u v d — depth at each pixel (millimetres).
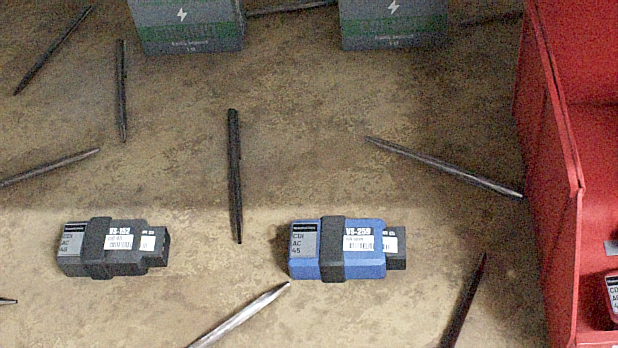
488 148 576
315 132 604
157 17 646
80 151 607
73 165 609
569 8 513
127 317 513
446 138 586
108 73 676
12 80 686
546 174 473
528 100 527
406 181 564
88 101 655
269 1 716
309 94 631
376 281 513
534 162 511
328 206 557
